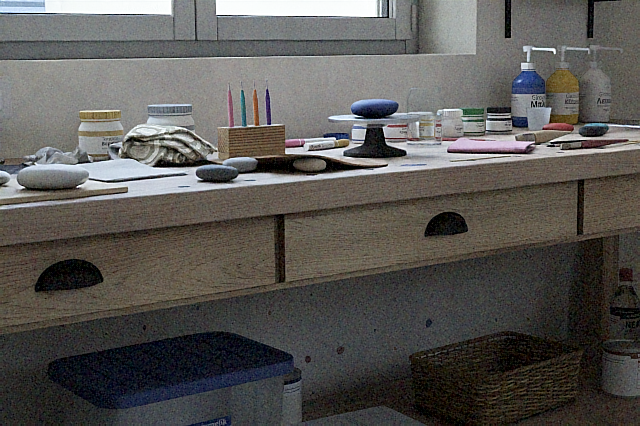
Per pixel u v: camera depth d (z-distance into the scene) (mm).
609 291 3165
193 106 2424
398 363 2861
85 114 2100
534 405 2479
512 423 2451
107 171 1871
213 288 1743
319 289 2684
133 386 1919
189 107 2180
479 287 3006
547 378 2491
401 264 1988
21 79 2189
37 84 2210
